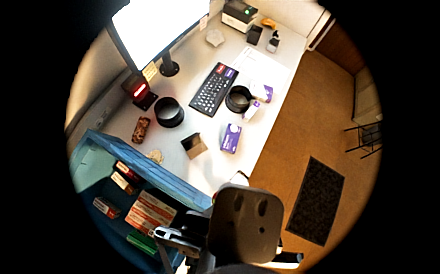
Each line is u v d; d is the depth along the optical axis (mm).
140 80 480
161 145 549
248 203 88
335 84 2125
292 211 1402
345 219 1436
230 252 81
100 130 531
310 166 1590
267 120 651
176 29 429
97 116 489
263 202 90
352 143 1797
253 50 790
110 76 482
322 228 1372
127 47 314
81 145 318
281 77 751
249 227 85
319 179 1553
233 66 728
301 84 1992
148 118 563
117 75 510
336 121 1873
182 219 472
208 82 655
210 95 633
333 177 1585
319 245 1311
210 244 83
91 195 420
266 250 81
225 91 657
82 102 419
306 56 2234
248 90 619
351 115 1964
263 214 86
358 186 1599
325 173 1587
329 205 1467
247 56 767
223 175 545
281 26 924
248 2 940
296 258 136
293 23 918
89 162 368
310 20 837
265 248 81
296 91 1932
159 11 335
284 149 1619
